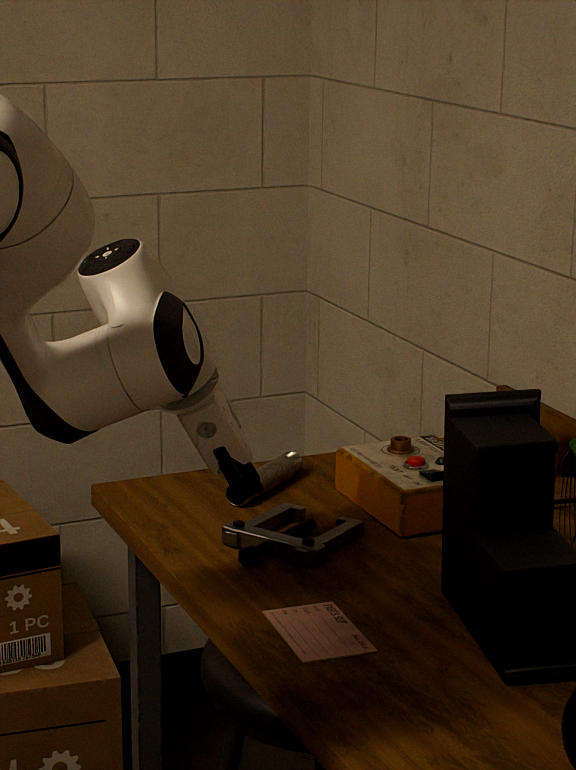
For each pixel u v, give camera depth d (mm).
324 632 1614
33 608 2424
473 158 2315
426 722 1436
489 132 2265
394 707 1464
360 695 1486
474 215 2330
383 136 2576
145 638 2074
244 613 1663
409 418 2599
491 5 2223
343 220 2753
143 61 2685
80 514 2873
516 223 2224
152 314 1501
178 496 2007
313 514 1949
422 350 2530
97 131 2686
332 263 2815
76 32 2625
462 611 1643
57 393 1493
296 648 1577
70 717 2413
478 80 2278
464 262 2373
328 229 2815
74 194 1311
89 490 2867
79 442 2833
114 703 2429
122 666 2993
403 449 1989
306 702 1472
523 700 1479
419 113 2454
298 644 1586
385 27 2528
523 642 1520
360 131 2653
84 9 2619
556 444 1570
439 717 1446
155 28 2678
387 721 1437
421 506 1867
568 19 2051
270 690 1516
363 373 2745
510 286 2257
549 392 2192
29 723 2395
